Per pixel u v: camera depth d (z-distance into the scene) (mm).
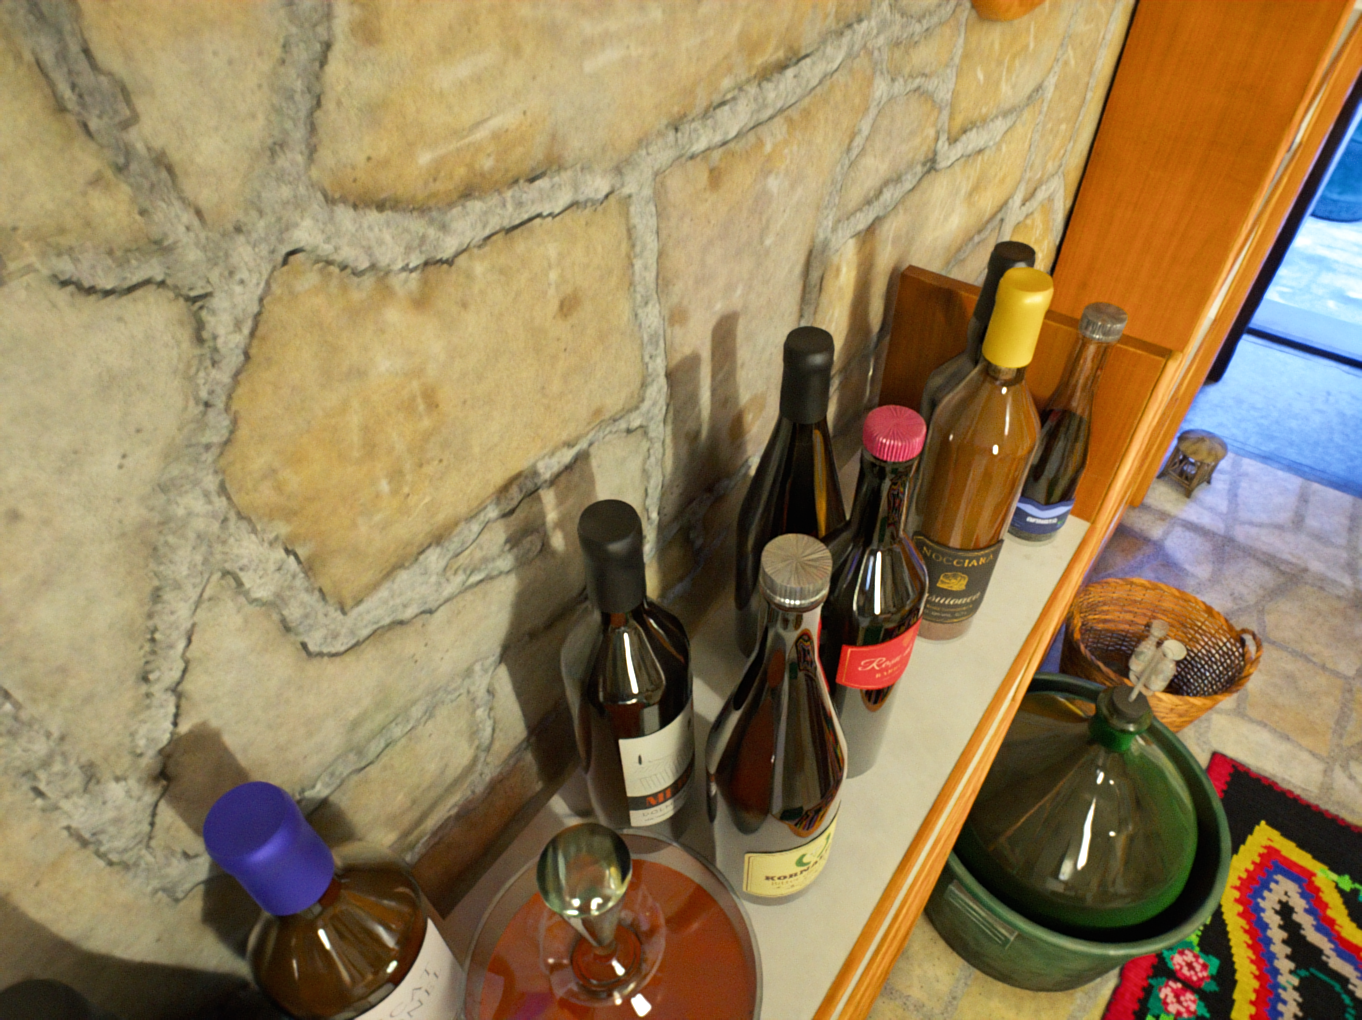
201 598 338
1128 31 1138
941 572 660
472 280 381
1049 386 760
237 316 298
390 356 358
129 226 261
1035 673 1695
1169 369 687
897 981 1644
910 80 665
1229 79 1084
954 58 715
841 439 891
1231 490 2539
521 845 612
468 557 466
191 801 375
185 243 275
